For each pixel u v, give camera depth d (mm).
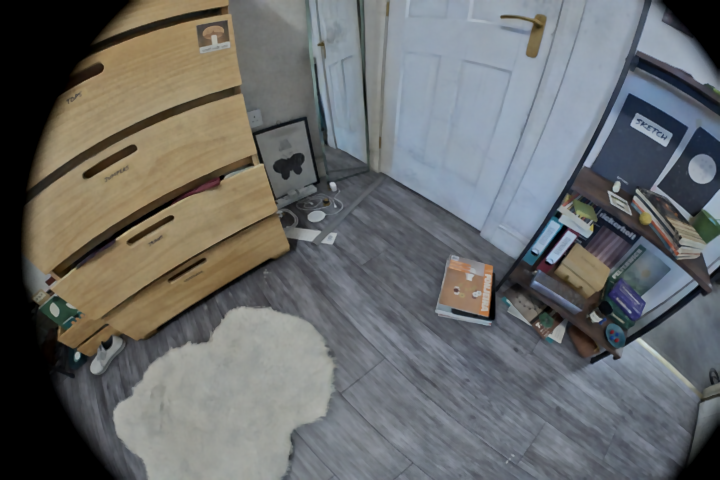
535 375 723
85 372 458
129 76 249
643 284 650
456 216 1289
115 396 458
